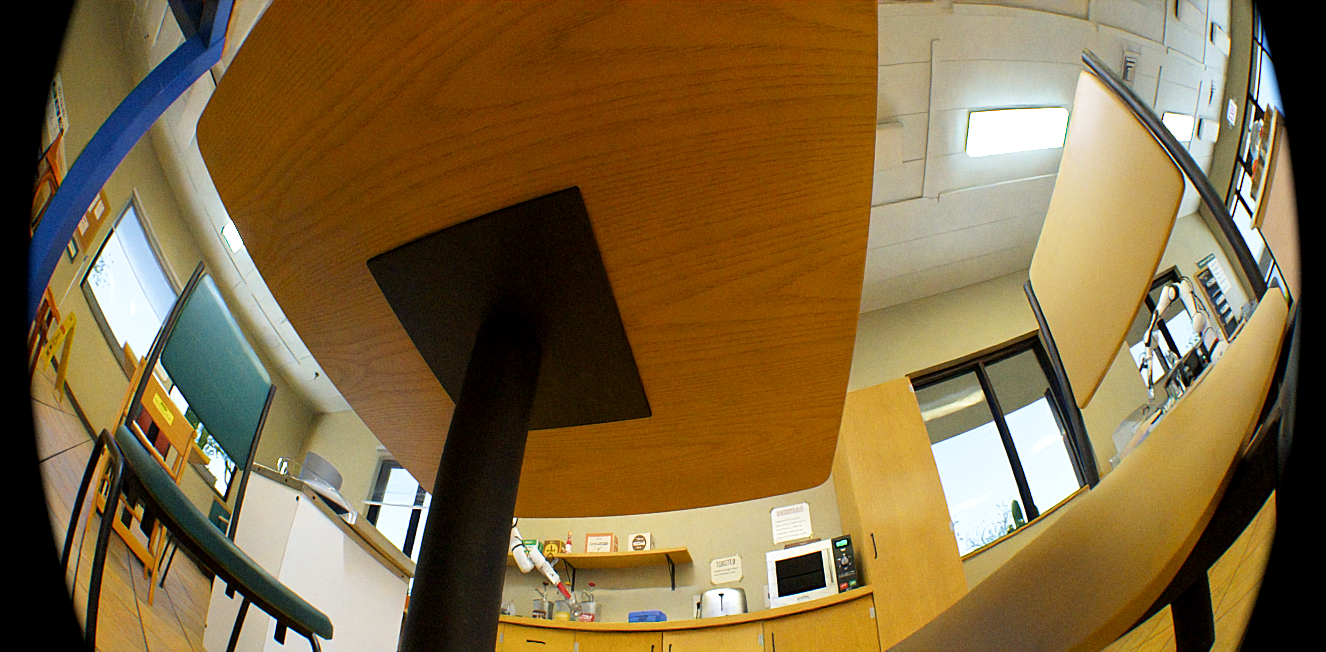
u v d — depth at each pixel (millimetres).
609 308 392
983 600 78
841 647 1662
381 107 272
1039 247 455
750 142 302
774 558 2138
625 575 2776
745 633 1862
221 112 234
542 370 446
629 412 488
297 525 725
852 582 1904
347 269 369
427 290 380
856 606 1764
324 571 788
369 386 492
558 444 546
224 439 490
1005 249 3104
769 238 353
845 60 260
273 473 791
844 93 274
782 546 2616
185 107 1880
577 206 328
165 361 336
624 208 337
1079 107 311
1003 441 2553
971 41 2087
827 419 513
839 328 416
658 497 635
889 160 2602
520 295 383
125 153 101
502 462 321
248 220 319
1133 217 229
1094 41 1734
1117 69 1770
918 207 2921
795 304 397
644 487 614
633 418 495
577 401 478
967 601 90
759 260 366
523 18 246
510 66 265
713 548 2748
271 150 275
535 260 360
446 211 334
